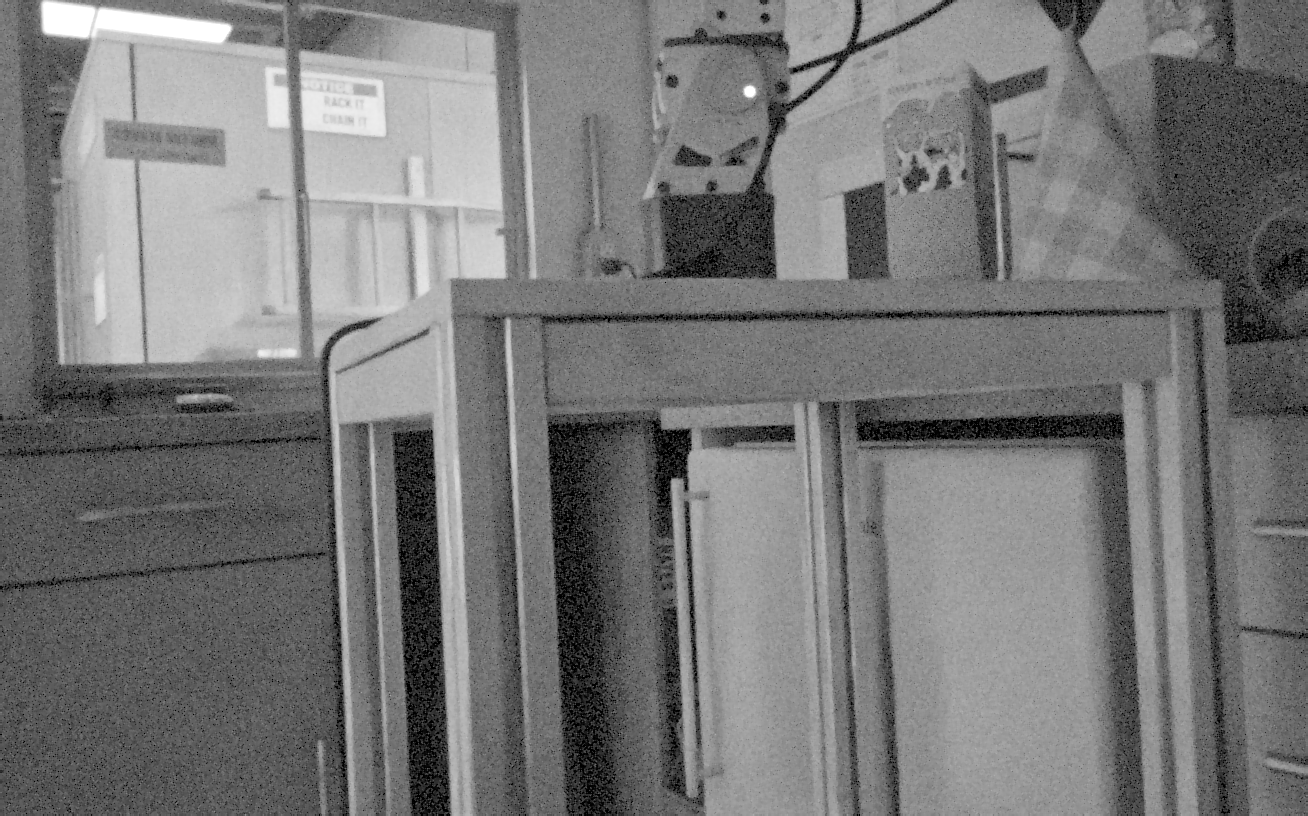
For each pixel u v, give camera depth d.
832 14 1.964
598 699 1.990
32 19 1.919
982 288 0.571
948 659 0.949
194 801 1.436
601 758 1.989
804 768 1.121
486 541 0.467
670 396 0.504
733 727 1.224
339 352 0.779
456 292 0.465
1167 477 0.630
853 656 0.983
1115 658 0.828
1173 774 0.644
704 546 1.259
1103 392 0.795
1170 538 0.629
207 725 1.446
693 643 1.944
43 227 1.917
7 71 1.842
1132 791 0.834
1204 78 1.018
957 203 0.983
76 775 1.368
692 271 0.719
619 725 1.928
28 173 1.887
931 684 0.967
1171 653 0.632
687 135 0.706
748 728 1.200
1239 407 0.710
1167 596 0.633
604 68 2.425
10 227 1.838
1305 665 0.722
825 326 0.536
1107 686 0.825
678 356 0.506
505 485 0.478
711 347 0.512
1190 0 1.159
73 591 1.372
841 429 0.985
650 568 1.820
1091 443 0.896
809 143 2.035
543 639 0.476
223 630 1.460
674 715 2.169
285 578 1.502
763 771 1.180
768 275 0.708
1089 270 0.801
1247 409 0.769
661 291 0.501
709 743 1.265
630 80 2.458
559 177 2.360
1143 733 0.654
